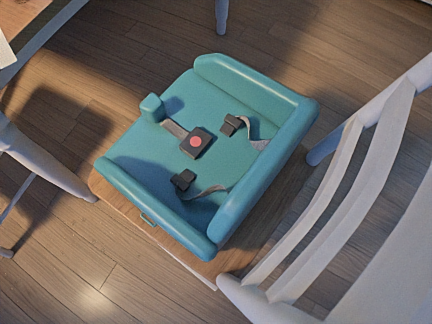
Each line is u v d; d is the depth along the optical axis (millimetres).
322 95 1204
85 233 1043
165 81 1246
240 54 1284
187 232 408
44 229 1051
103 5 1437
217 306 951
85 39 1355
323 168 1097
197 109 580
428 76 277
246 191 337
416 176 1073
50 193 1097
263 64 1263
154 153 552
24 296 970
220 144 554
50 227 1053
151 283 982
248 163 540
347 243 1002
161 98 591
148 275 991
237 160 543
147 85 1242
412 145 1118
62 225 1055
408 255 140
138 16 1392
